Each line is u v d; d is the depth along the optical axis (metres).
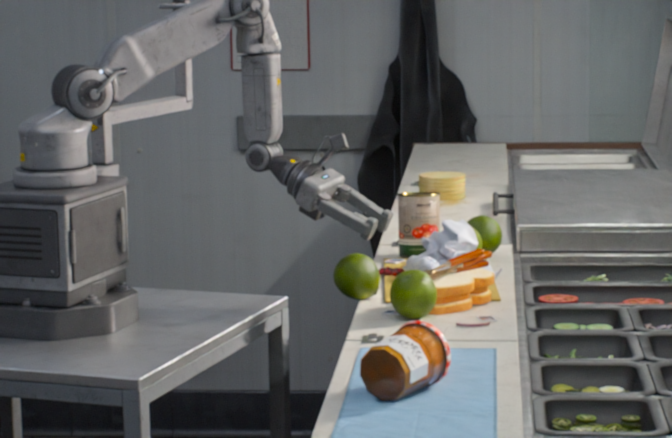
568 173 3.749
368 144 4.850
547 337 2.568
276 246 4.997
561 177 3.692
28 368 2.348
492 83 4.869
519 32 4.840
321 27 4.884
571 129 4.872
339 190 2.723
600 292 2.910
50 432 5.126
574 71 4.845
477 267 2.668
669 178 3.652
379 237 4.947
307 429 5.065
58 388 2.328
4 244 2.514
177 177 4.988
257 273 5.015
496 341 2.415
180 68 2.979
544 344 2.569
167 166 4.985
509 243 3.137
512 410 2.063
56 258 2.488
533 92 4.862
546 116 4.872
